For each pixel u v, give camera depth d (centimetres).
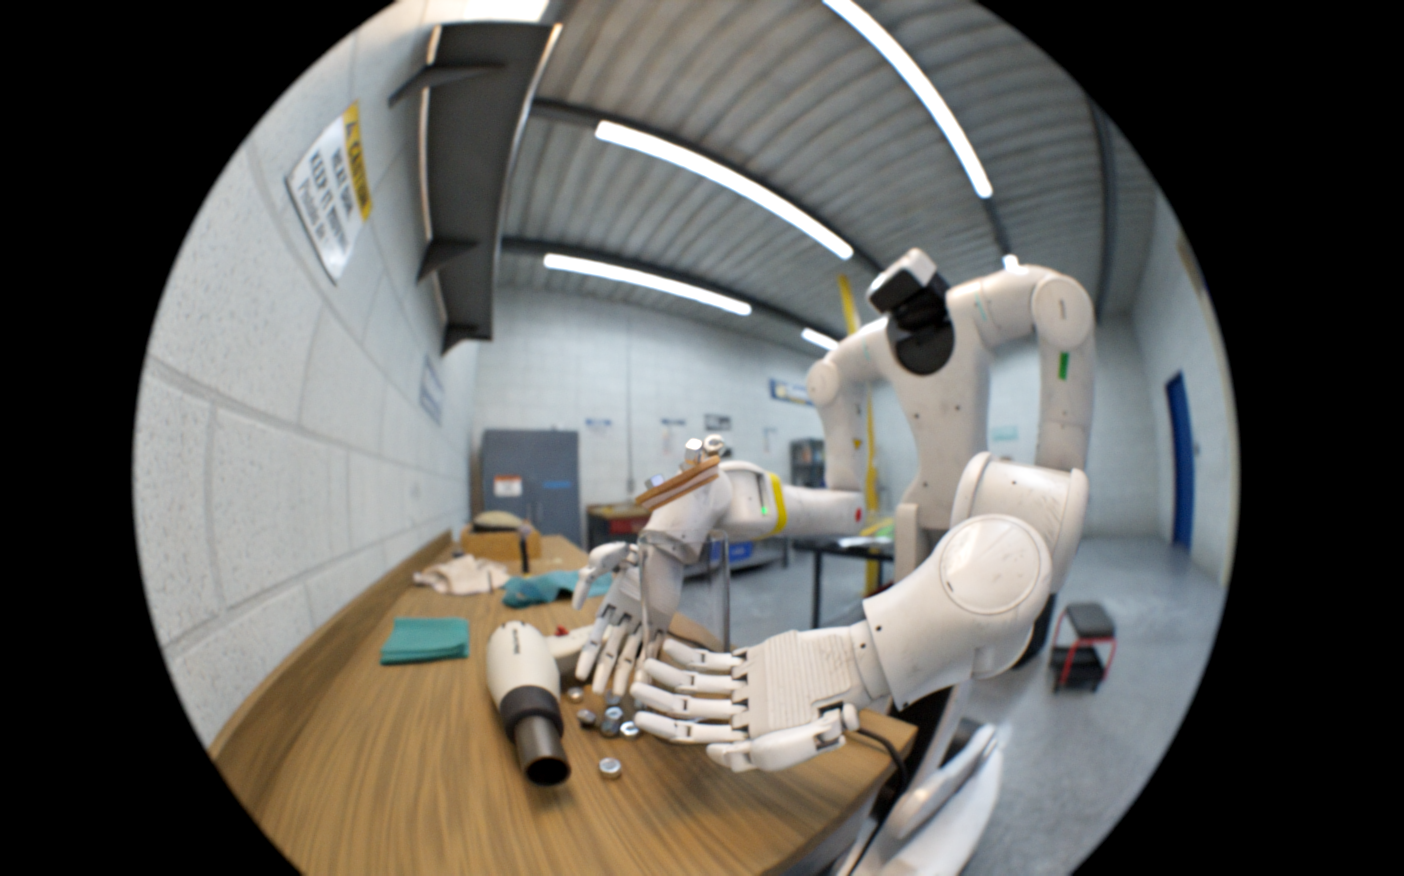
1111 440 212.3
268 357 15.1
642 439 389.4
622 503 368.7
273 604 15.4
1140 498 159.2
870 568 279.3
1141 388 143.9
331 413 34.1
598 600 69.6
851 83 86.0
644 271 304.0
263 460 16.5
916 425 43.9
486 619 53.9
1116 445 203.7
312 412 27.9
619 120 129.1
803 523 50.8
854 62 67.4
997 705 85.6
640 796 18.4
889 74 67.1
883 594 17.1
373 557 51.2
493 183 54.4
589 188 191.1
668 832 14.6
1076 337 17.8
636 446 385.0
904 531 46.7
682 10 47.3
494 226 70.7
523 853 10.6
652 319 403.1
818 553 182.7
